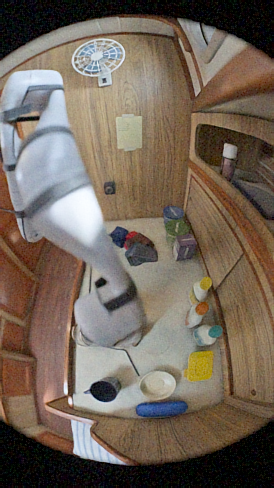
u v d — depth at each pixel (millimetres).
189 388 256
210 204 462
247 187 375
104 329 167
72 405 200
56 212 128
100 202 743
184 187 689
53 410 140
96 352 371
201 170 461
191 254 589
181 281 547
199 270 573
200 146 523
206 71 128
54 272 1600
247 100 75
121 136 499
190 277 555
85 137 486
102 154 555
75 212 138
